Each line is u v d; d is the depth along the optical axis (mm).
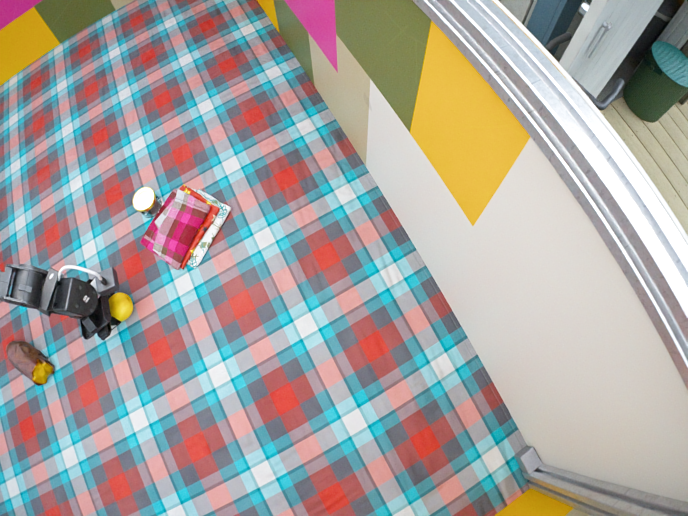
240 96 1005
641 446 373
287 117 977
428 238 763
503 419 745
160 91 1024
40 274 603
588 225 338
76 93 1044
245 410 761
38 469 711
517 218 449
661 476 350
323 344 801
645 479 381
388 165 782
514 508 662
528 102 302
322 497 708
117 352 798
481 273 610
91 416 753
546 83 290
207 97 1008
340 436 744
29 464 713
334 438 743
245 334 810
